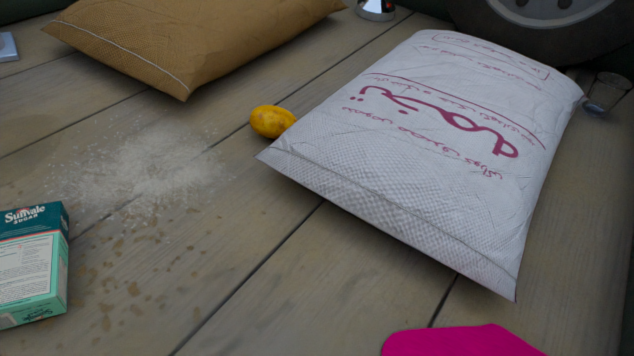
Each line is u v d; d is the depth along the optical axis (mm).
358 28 1245
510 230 562
